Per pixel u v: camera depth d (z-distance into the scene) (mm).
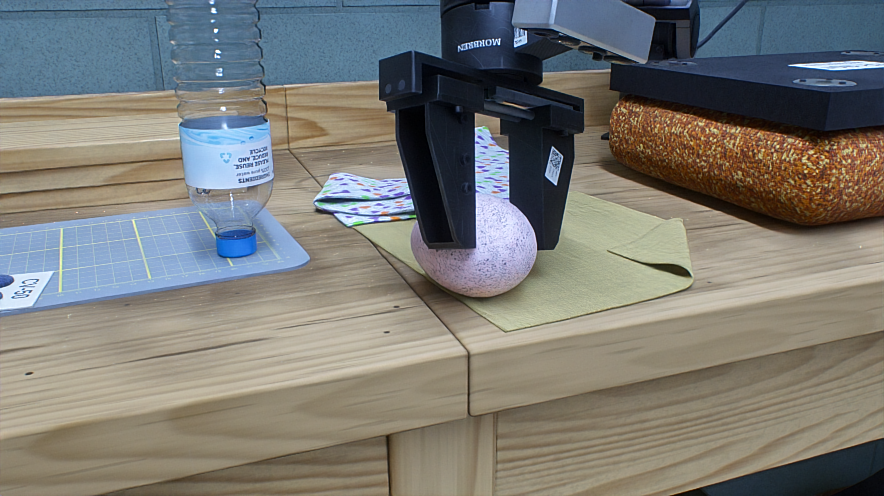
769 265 486
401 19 890
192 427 335
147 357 370
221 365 361
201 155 462
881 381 558
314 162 788
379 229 560
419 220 396
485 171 729
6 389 341
